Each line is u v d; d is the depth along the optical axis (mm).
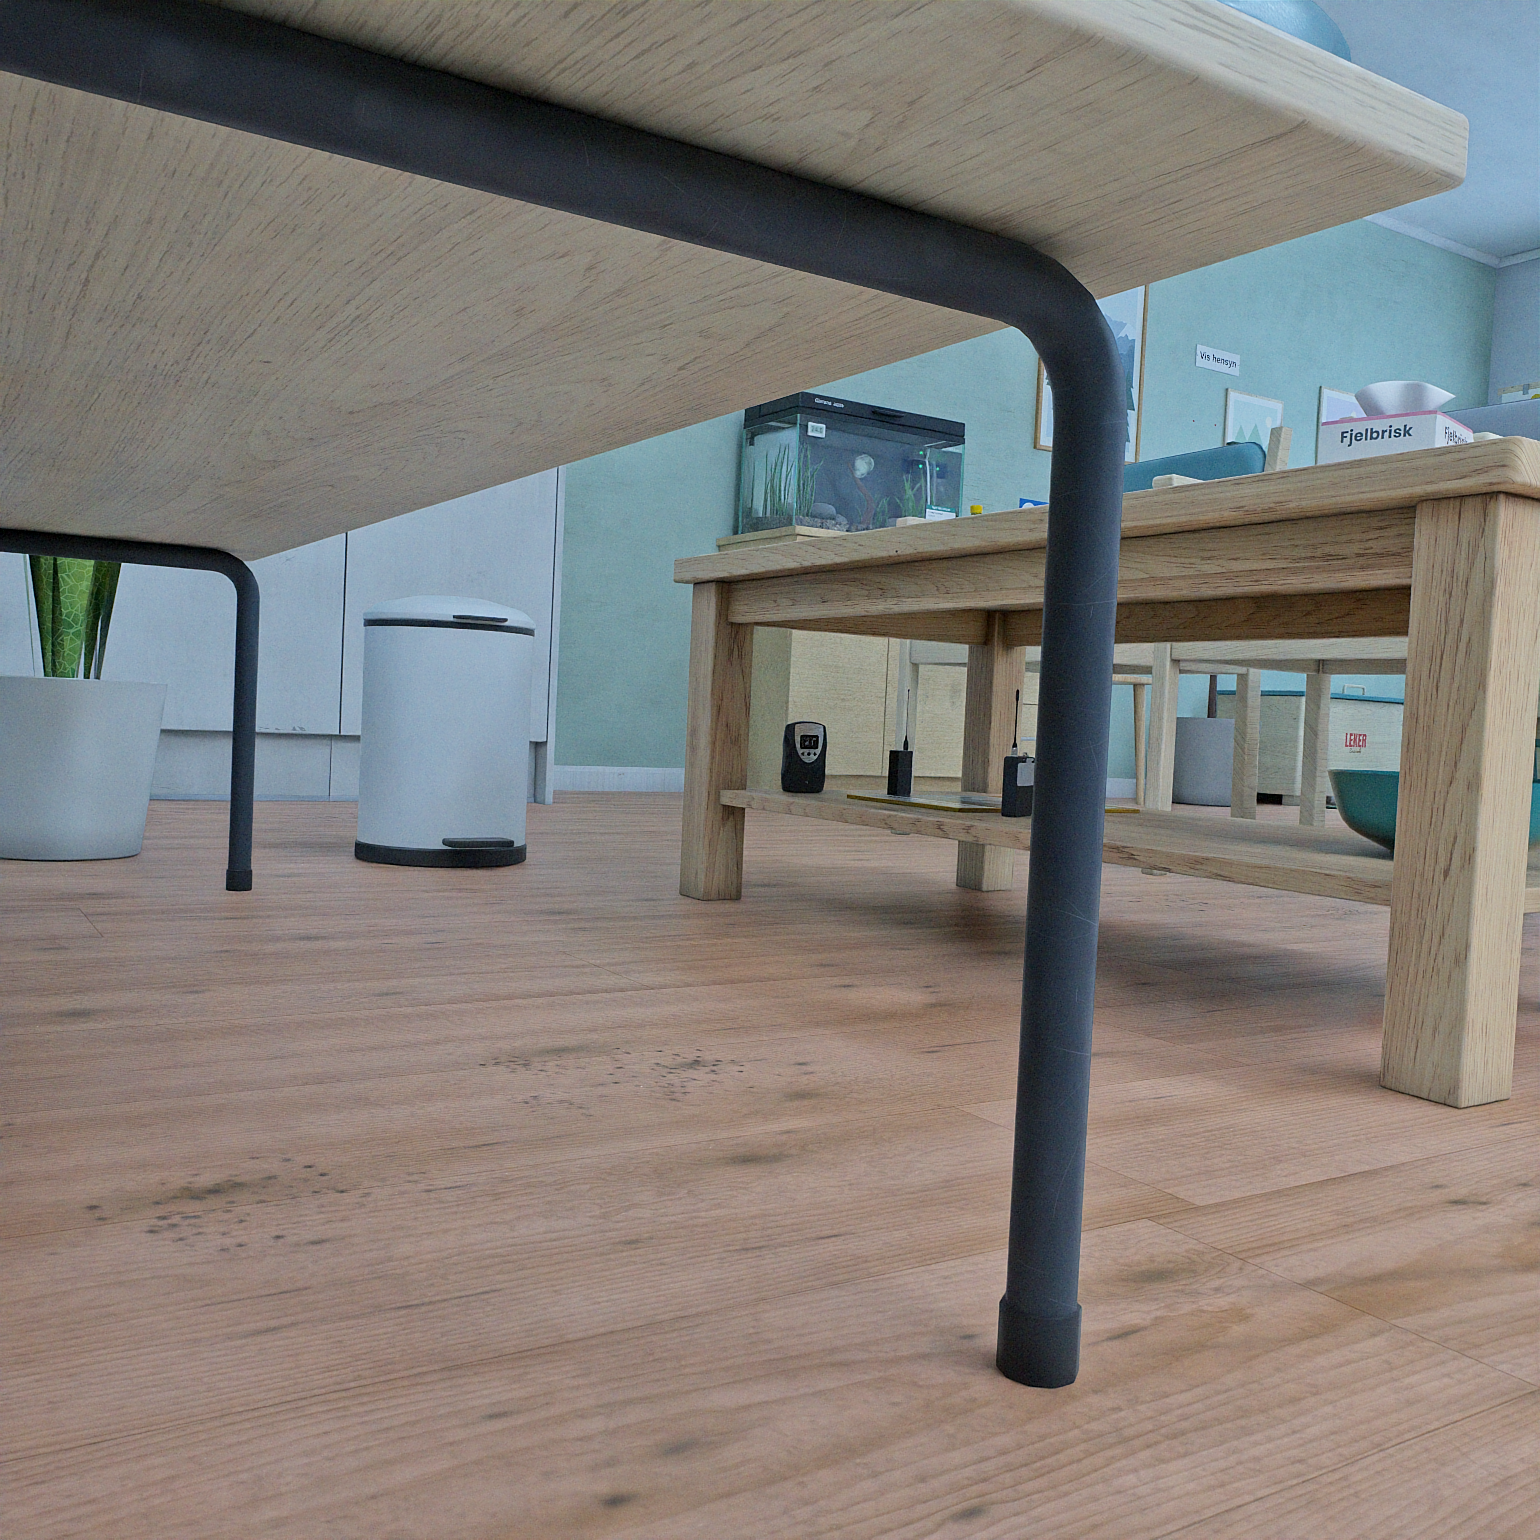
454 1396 474
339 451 942
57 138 424
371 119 351
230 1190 660
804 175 426
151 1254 581
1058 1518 418
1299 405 5568
